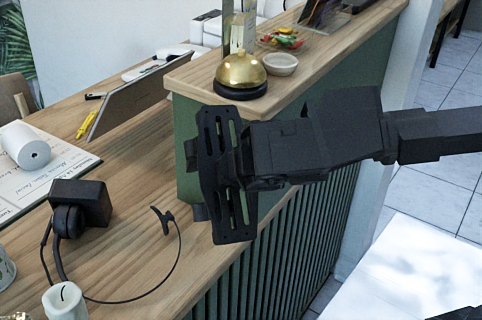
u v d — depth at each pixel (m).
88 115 1.071
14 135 0.880
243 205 0.759
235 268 0.811
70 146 0.964
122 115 0.975
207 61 0.758
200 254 0.752
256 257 0.884
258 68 0.652
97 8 1.720
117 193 0.866
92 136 0.939
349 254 1.580
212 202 0.484
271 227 0.902
